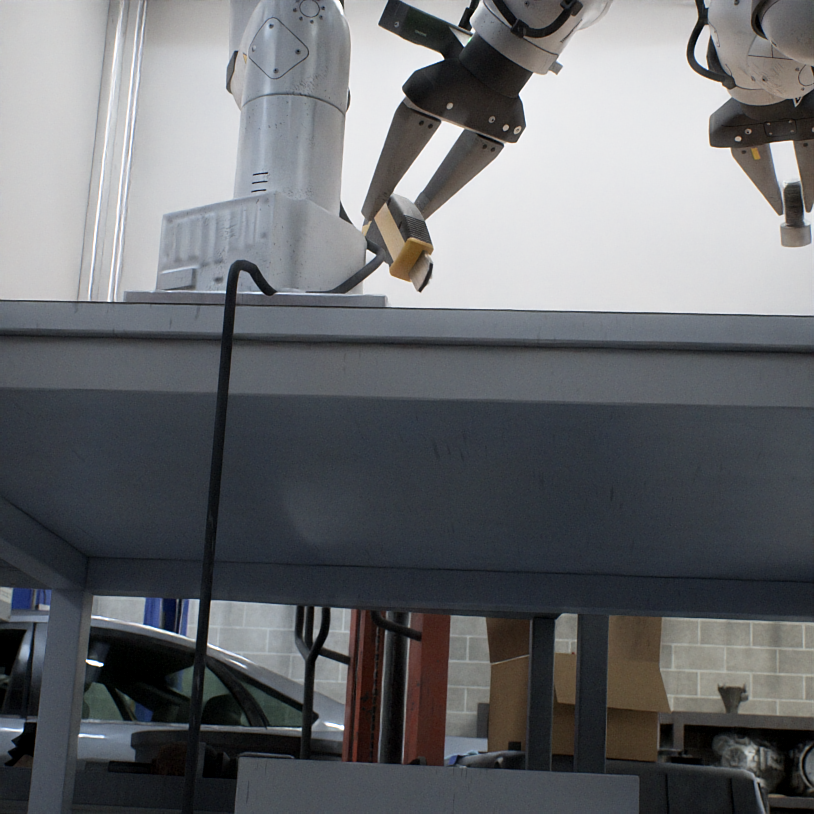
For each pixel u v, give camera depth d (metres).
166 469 1.584
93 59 2.178
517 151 2.176
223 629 14.457
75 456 1.553
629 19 2.210
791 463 1.442
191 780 1.065
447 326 1.172
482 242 2.148
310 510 1.722
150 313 1.195
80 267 2.146
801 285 2.095
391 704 4.640
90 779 2.145
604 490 1.572
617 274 2.120
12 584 2.686
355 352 1.184
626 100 2.181
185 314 1.192
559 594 1.972
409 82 1.426
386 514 1.722
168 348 1.197
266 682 7.114
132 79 2.210
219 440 1.122
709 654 14.017
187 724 6.825
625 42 2.202
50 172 2.019
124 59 2.217
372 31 2.239
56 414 1.415
